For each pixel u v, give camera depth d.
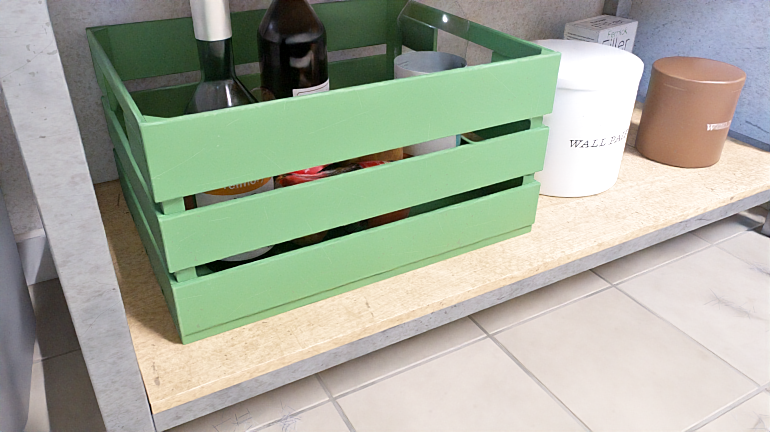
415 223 0.581
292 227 0.514
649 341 0.702
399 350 0.686
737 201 0.769
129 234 0.667
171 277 0.496
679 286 0.792
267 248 0.581
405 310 0.560
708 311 0.749
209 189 0.461
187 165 0.444
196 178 0.452
